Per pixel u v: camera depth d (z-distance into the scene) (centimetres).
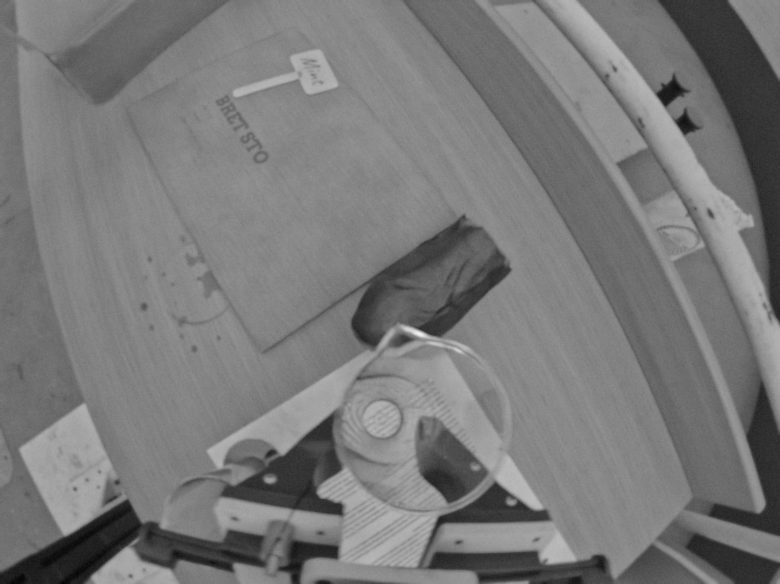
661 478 33.5
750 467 25.9
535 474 31.4
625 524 31.7
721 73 185.1
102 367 26.8
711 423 28.6
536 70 30.6
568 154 32.6
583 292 36.3
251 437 28.1
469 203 36.1
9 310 94.1
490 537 11.1
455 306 28.2
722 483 29.0
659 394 34.3
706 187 25.6
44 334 95.6
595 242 34.7
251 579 9.9
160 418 27.0
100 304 27.8
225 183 31.8
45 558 26.3
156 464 26.0
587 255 36.6
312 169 33.5
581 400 33.7
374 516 28.3
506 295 34.6
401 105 37.3
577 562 11.7
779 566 79.3
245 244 30.9
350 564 9.5
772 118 158.2
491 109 39.0
